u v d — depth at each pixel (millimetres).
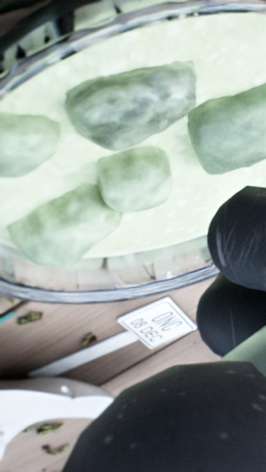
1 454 577
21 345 495
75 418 625
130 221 201
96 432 53
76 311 484
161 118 162
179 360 601
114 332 524
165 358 589
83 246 185
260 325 124
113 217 184
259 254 111
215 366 56
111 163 175
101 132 160
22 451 643
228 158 178
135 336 535
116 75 155
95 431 53
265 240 111
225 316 125
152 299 505
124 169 175
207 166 182
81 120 156
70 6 140
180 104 161
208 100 173
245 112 171
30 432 617
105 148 165
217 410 51
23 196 178
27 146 155
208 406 51
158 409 51
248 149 178
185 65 160
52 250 183
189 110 164
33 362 519
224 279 129
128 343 539
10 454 640
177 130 177
